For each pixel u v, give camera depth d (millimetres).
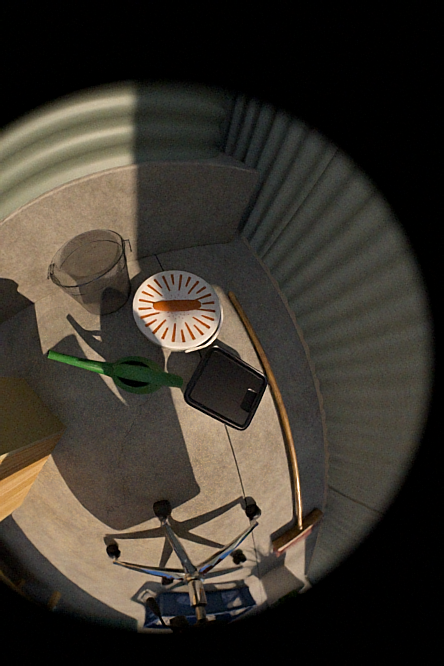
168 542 356
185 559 240
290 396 461
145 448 438
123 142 151
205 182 282
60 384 474
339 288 263
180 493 406
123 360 362
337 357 336
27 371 481
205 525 373
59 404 461
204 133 146
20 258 320
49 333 507
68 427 448
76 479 412
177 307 397
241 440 438
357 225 113
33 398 431
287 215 301
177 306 398
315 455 407
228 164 227
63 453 429
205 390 387
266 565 267
